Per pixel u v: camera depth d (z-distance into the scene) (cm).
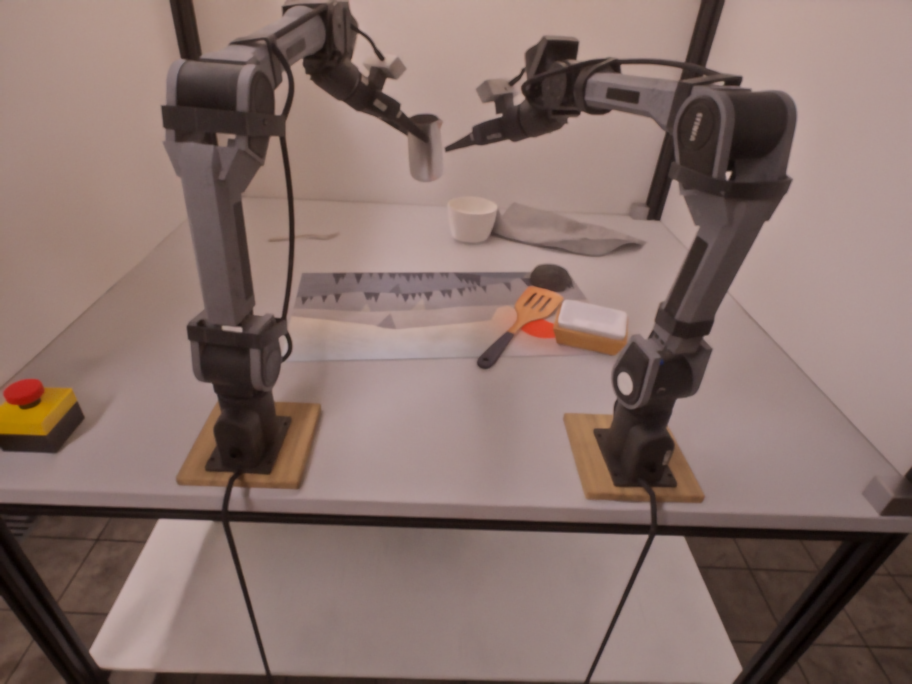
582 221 144.9
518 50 128.0
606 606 110.4
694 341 56.9
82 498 62.8
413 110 135.7
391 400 78.3
